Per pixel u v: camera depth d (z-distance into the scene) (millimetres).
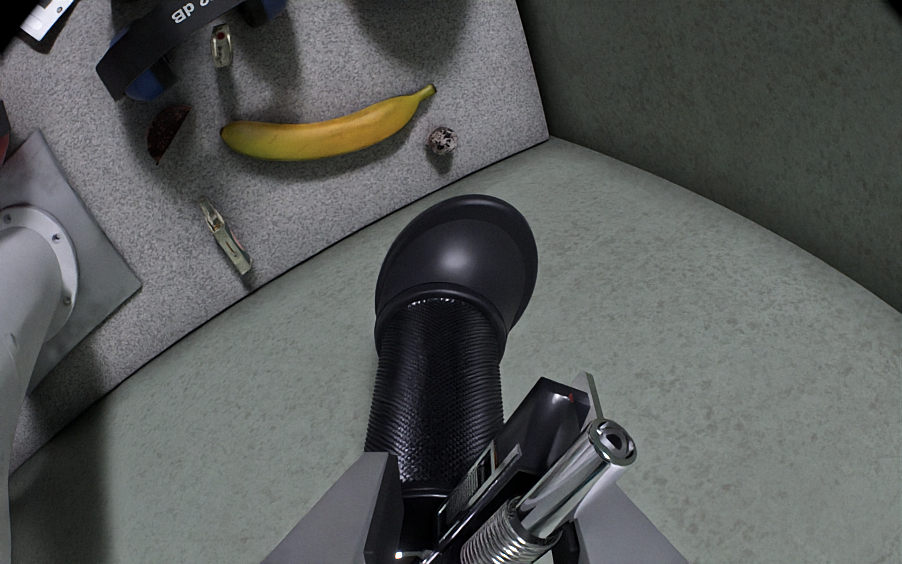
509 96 438
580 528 82
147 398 367
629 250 330
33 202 264
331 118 375
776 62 217
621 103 374
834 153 219
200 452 304
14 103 214
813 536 168
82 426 373
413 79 387
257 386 335
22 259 236
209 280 397
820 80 196
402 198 448
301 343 354
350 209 430
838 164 221
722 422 223
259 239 402
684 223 337
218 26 252
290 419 303
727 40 240
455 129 433
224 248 359
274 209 395
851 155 208
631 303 295
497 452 95
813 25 174
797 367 228
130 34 171
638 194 377
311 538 81
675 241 325
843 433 194
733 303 272
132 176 313
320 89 356
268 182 379
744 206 320
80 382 370
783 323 251
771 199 291
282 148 343
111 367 383
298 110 357
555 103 456
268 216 395
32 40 194
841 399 206
